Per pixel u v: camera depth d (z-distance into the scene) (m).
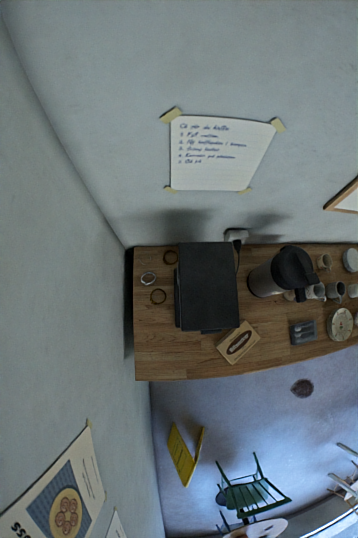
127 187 0.524
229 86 0.252
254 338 0.804
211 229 0.814
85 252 0.506
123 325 0.882
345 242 0.996
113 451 0.479
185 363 0.820
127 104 0.283
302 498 1.000
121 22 0.139
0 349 0.181
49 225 0.331
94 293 0.559
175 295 0.861
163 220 0.724
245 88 0.253
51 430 0.232
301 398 1.516
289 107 0.276
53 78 0.201
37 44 0.133
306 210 0.652
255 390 1.561
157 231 0.815
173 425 1.428
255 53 0.187
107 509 0.262
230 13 0.128
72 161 0.401
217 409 1.509
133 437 0.772
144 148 0.392
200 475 1.266
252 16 0.127
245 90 0.257
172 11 0.130
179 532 0.887
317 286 0.880
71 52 0.168
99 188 0.515
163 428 1.443
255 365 0.819
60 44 0.148
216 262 0.583
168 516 1.022
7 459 0.108
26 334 0.243
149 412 1.404
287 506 0.976
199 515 1.031
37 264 0.292
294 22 0.117
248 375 1.605
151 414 1.483
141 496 0.614
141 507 0.543
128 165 0.440
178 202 0.612
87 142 0.355
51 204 0.334
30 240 0.273
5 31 0.080
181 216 0.701
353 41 0.102
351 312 0.889
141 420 1.036
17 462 0.121
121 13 0.125
